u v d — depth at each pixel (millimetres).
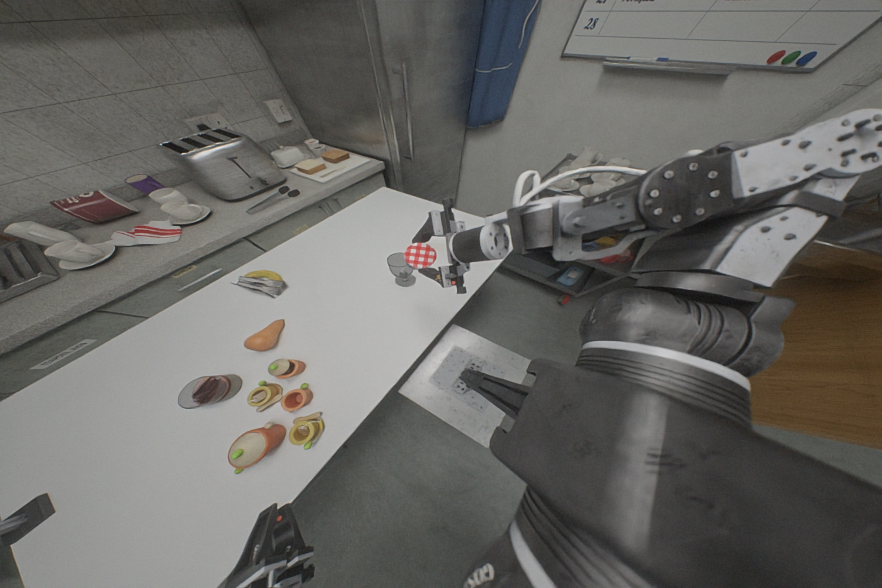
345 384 472
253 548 228
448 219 254
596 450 108
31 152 601
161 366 503
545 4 694
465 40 754
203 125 775
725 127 715
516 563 115
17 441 421
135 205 773
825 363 698
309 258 703
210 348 527
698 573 73
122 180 750
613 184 780
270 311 586
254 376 486
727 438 94
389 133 808
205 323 568
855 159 136
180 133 776
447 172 1257
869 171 645
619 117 826
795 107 620
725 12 554
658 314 161
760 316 146
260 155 728
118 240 645
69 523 353
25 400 465
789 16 519
